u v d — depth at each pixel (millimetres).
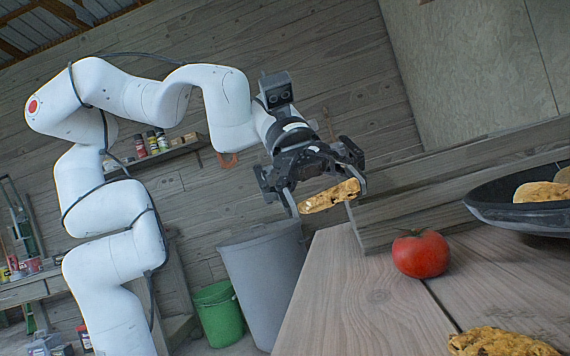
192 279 2467
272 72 2273
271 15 2251
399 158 2159
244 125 518
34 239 2632
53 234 2662
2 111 2673
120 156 2512
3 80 2655
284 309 1792
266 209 2336
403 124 2144
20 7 4462
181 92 561
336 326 318
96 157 659
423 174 494
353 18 2160
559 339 210
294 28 2230
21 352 3521
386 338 270
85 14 2894
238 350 2007
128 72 2460
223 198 2389
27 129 2650
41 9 4558
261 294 1787
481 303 280
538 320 235
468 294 302
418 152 2137
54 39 5048
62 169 613
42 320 2618
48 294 2093
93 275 553
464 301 292
